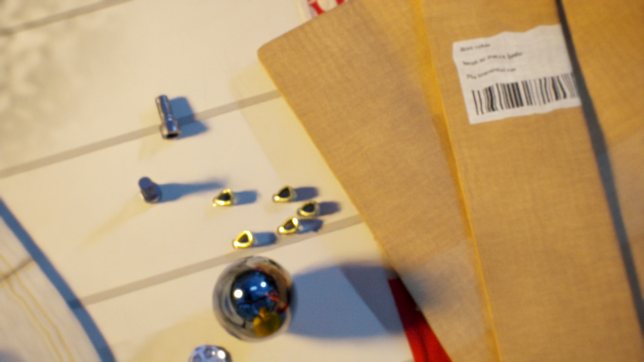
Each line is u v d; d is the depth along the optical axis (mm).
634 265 587
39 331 582
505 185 596
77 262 598
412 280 581
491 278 580
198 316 589
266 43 620
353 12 631
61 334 581
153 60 632
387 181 596
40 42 635
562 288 580
